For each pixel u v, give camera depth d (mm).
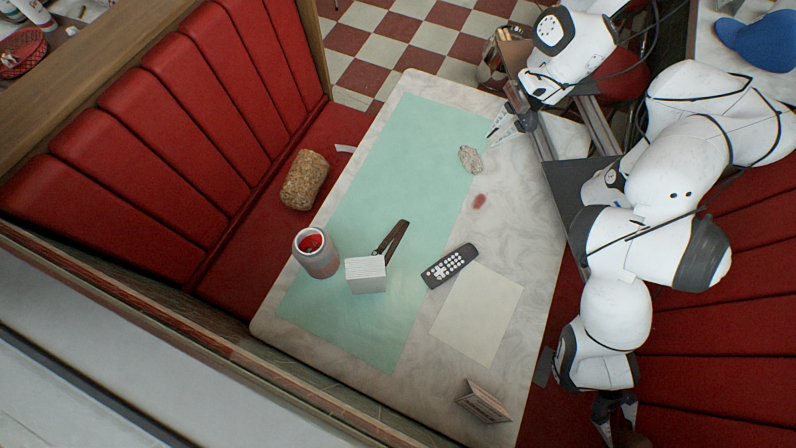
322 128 1419
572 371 711
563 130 1049
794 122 513
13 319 384
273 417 345
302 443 336
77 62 719
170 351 372
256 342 726
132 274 838
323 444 336
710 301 860
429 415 718
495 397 733
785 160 823
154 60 780
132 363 366
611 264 527
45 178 653
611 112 1414
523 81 727
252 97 1081
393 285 836
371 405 636
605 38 634
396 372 753
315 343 778
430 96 1104
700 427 740
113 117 732
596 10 717
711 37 1003
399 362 762
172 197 936
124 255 863
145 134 804
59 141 679
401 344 778
